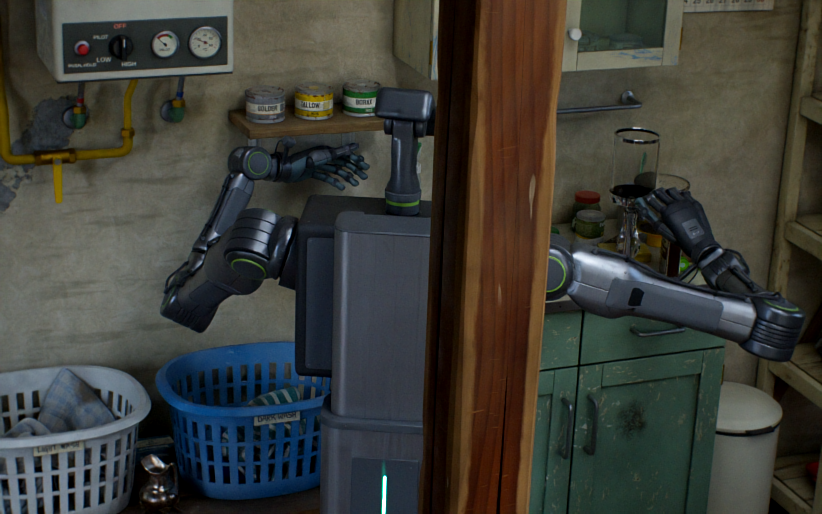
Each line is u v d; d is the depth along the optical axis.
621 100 4.013
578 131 4.000
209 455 3.702
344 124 3.588
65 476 3.397
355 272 2.806
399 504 2.941
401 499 2.937
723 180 4.208
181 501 3.586
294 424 3.551
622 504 3.895
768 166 4.244
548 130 1.679
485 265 1.708
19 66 3.450
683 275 3.390
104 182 3.607
